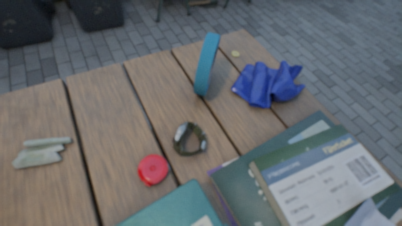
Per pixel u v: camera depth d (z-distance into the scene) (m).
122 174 0.337
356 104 1.549
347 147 0.357
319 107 0.463
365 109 1.533
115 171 0.339
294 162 0.331
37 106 0.393
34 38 1.529
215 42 0.356
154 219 0.245
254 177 0.339
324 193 0.307
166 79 0.466
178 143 0.362
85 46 1.616
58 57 1.520
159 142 0.396
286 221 0.286
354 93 1.615
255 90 0.445
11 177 0.318
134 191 0.324
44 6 1.697
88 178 0.340
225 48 0.550
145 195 0.322
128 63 0.482
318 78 1.680
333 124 0.419
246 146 0.389
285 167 0.325
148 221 0.243
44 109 0.391
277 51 1.823
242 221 0.300
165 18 1.941
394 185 0.326
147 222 0.242
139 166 0.334
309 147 0.350
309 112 0.452
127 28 1.797
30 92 0.410
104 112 0.400
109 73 0.459
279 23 2.090
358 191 0.314
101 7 1.584
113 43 1.669
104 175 0.333
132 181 0.332
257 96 0.438
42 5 1.618
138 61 0.489
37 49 1.547
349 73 1.748
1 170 0.322
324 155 0.344
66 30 1.702
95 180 0.328
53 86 0.424
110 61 1.550
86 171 0.344
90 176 0.356
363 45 2.012
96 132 0.375
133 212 0.307
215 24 1.967
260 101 0.435
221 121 0.416
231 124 0.414
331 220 0.287
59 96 0.411
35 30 1.488
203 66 0.352
